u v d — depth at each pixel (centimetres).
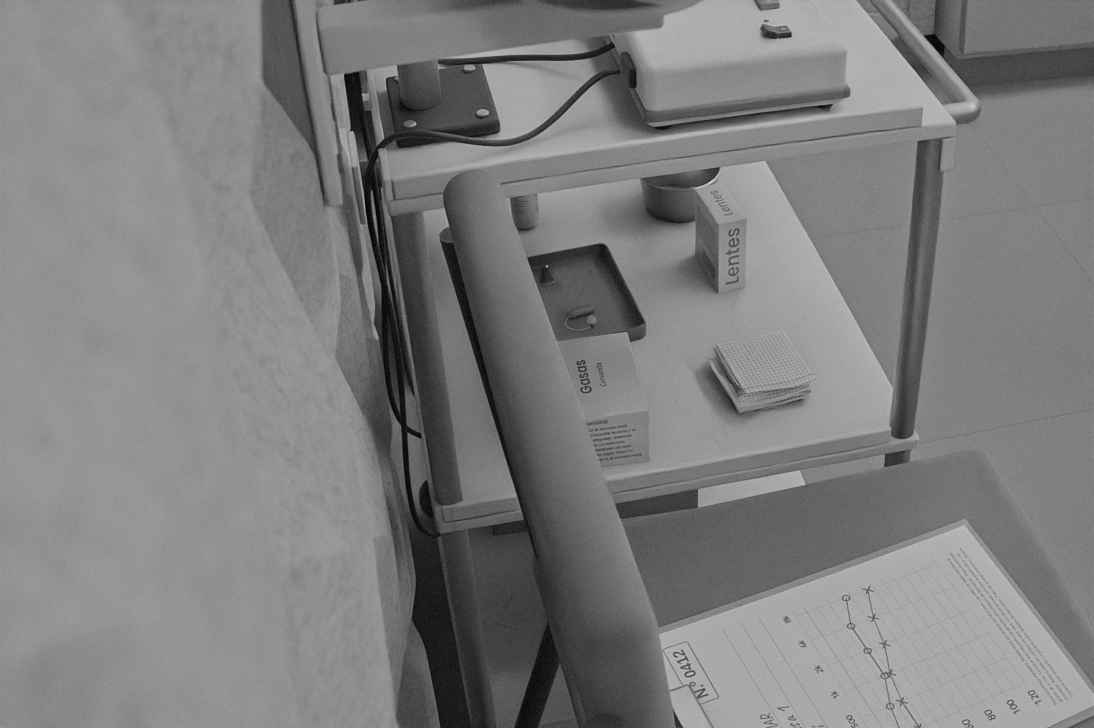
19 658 9.9
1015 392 203.4
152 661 12.2
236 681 16.2
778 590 115.0
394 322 117.7
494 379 83.9
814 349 140.4
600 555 69.2
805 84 108.7
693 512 122.8
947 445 196.1
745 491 172.6
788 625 112.1
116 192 15.8
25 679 10.0
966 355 210.3
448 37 66.3
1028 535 117.7
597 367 131.1
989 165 249.5
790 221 157.3
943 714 104.1
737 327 143.8
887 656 108.8
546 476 73.9
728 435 132.0
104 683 11.2
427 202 105.3
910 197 242.9
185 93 32.3
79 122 15.6
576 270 152.0
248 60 35.4
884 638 110.2
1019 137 256.4
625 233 157.3
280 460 44.7
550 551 71.2
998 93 269.1
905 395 126.7
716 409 134.8
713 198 146.3
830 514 121.4
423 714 101.9
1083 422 197.5
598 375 130.3
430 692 134.7
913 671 107.5
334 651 45.8
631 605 66.8
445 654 174.3
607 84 116.0
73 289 13.7
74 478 12.0
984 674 106.6
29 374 12.1
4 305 12.2
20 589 10.4
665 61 106.5
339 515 47.0
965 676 106.6
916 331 122.1
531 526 94.4
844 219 238.8
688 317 145.5
